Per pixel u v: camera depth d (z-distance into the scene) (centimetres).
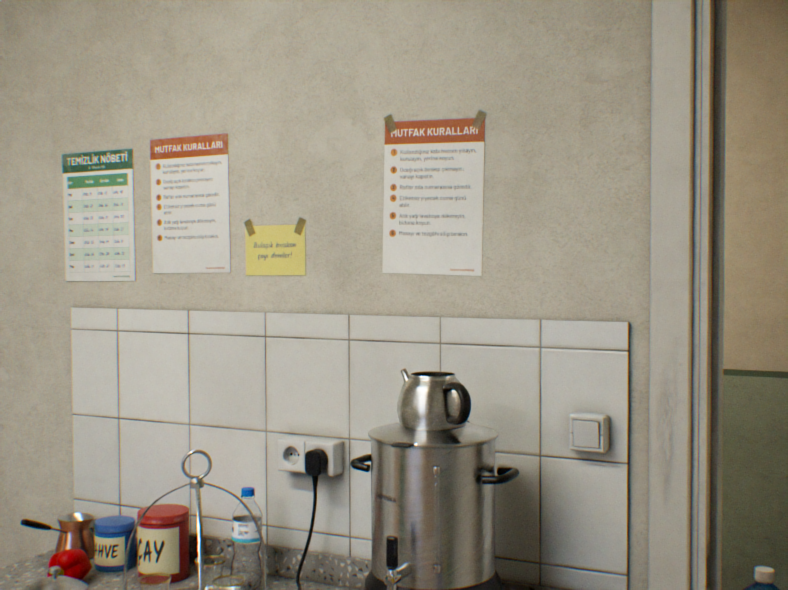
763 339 340.1
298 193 205.1
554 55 180.3
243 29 209.7
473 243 188.3
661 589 174.0
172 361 219.9
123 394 226.3
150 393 222.9
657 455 173.5
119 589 200.2
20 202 239.6
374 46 196.2
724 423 346.7
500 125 185.3
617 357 176.2
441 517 158.9
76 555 201.3
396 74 194.3
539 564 184.0
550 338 181.5
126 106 224.2
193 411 217.8
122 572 210.9
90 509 231.9
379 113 196.3
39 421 239.3
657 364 172.9
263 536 210.8
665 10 170.2
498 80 185.2
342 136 200.1
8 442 244.1
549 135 181.2
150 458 223.5
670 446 172.4
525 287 184.2
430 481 158.6
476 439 161.0
